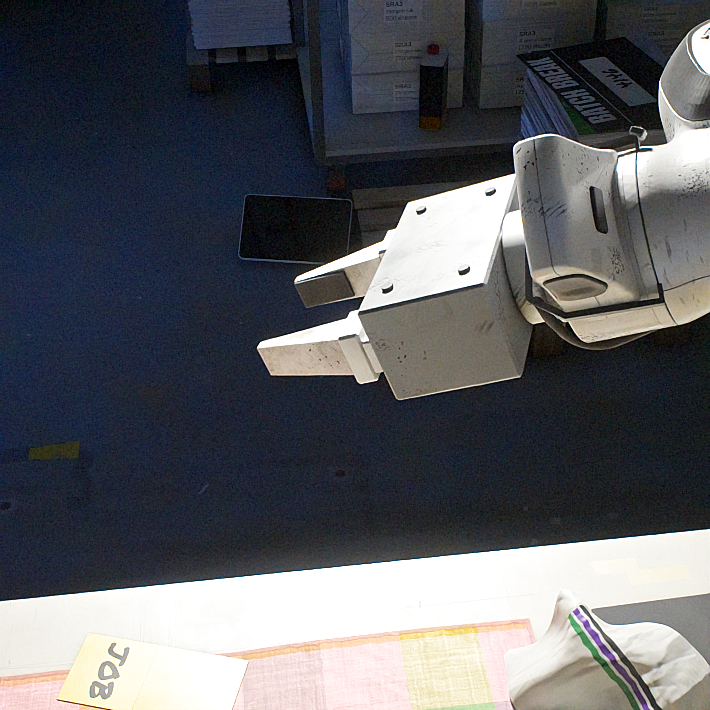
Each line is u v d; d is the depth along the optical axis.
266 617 1.024
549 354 2.677
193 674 0.976
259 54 3.692
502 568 1.062
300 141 3.521
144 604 1.038
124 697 0.959
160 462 2.432
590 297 0.509
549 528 2.263
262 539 2.256
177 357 2.708
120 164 3.432
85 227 3.162
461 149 3.113
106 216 3.205
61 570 2.205
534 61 2.706
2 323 2.826
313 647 0.996
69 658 0.994
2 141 3.560
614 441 2.453
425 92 3.079
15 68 3.972
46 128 3.622
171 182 3.343
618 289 0.505
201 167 3.408
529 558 1.071
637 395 2.568
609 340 0.566
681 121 0.542
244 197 3.269
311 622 1.019
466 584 1.049
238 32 3.711
